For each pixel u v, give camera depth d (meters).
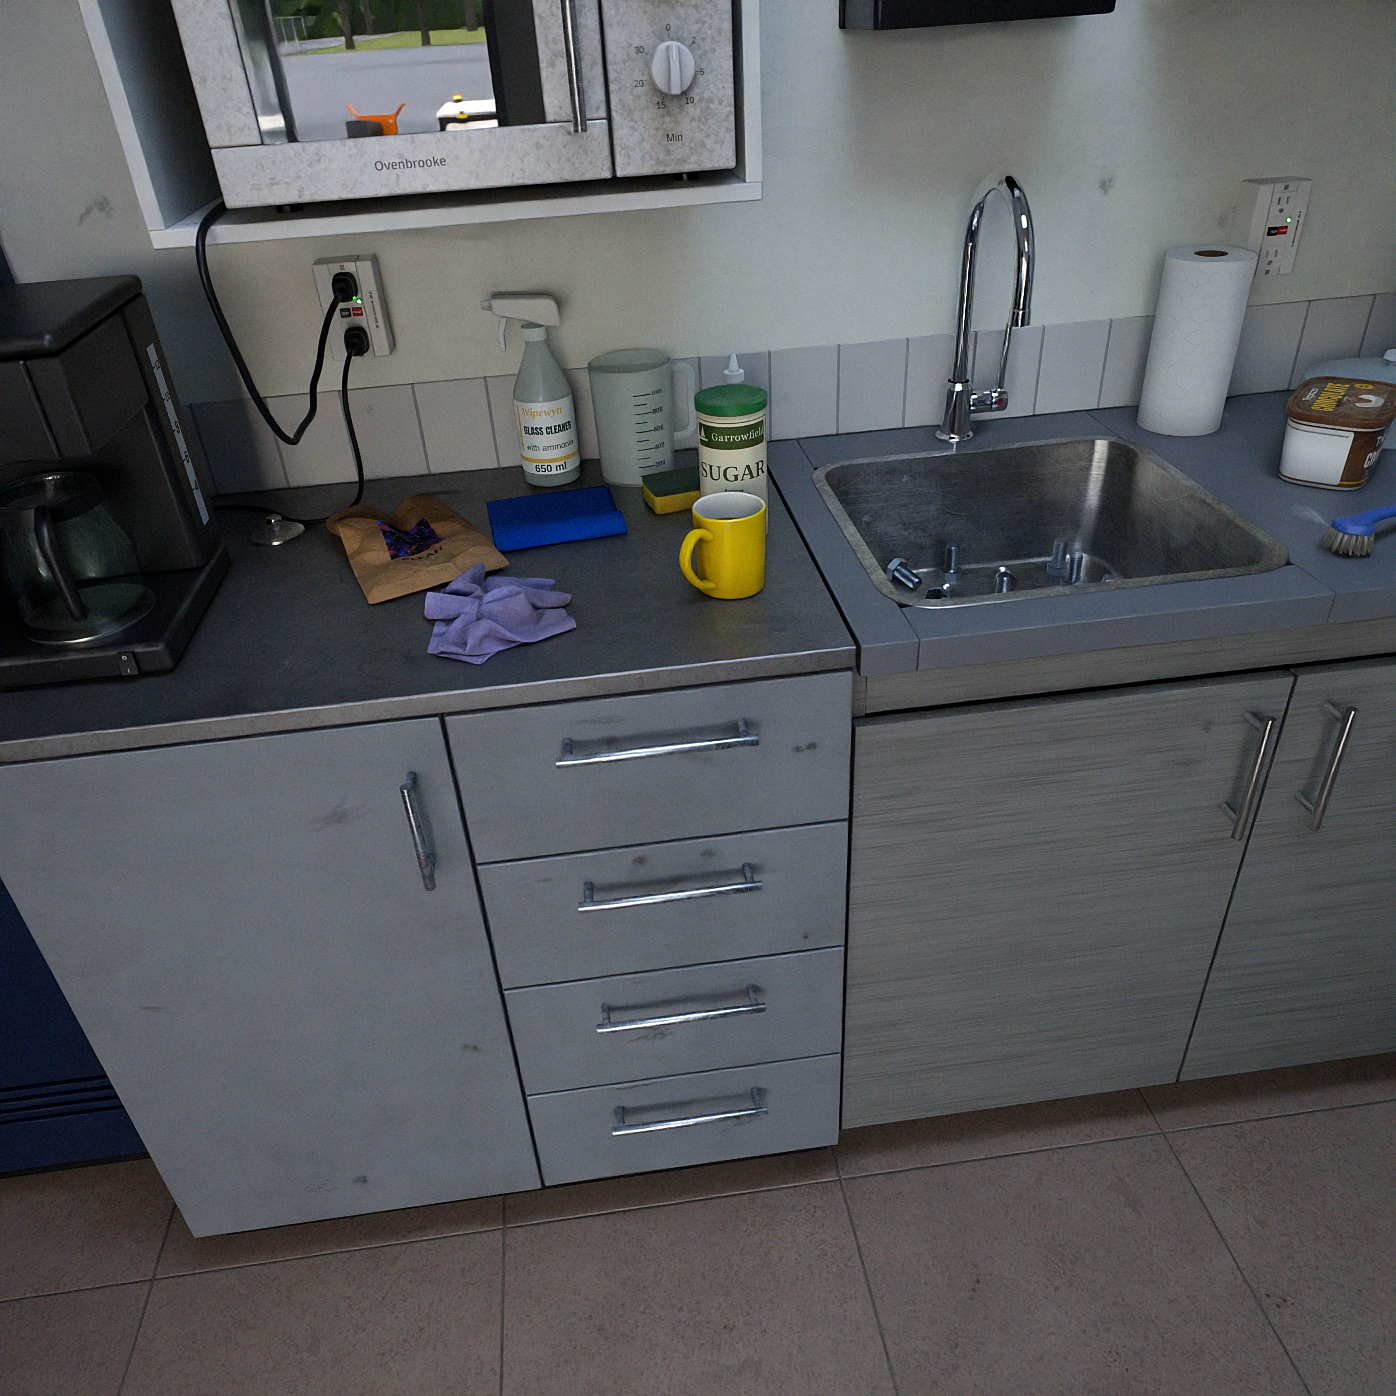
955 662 1.109
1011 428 1.582
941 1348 1.385
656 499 1.381
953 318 1.540
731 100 0.961
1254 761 1.204
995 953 1.382
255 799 1.098
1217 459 1.437
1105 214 1.488
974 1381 1.350
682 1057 1.391
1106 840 1.297
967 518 1.555
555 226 1.414
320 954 1.221
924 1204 1.549
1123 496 1.517
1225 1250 1.469
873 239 1.470
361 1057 1.319
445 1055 1.334
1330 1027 1.548
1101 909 1.361
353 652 1.135
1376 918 1.432
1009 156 1.434
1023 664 1.169
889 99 1.380
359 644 1.149
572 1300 1.464
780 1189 1.582
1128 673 1.192
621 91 0.947
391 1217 1.580
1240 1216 1.508
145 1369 1.421
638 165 0.980
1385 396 1.338
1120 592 1.147
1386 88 1.444
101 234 1.358
